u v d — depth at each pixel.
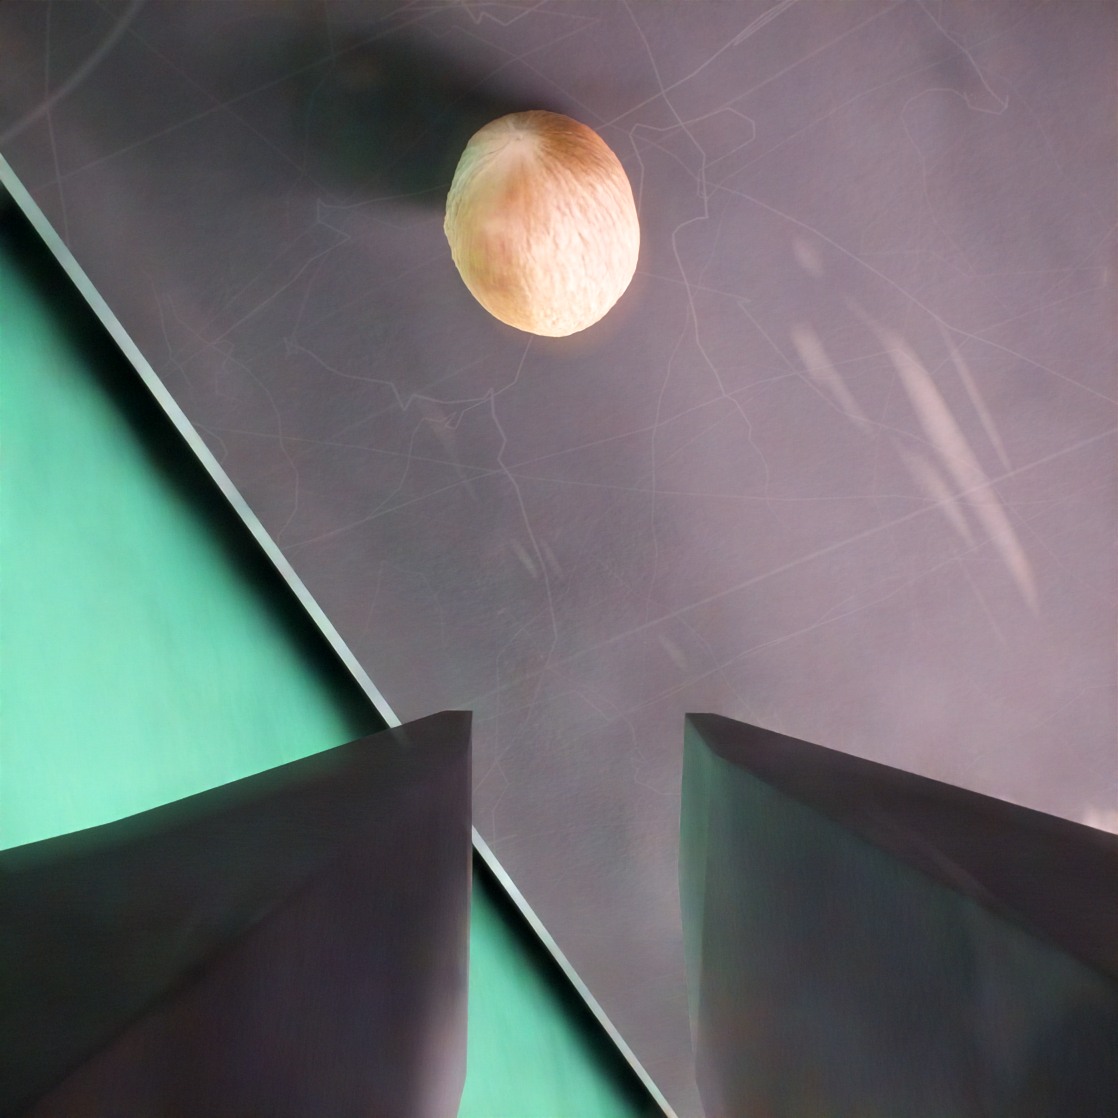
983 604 0.318
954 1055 0.073
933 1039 0.075
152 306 0.254
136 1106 0.056
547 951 0.435
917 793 0.093
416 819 0.093
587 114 0.239
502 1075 0.373
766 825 0.096
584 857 0.359
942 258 0.263
